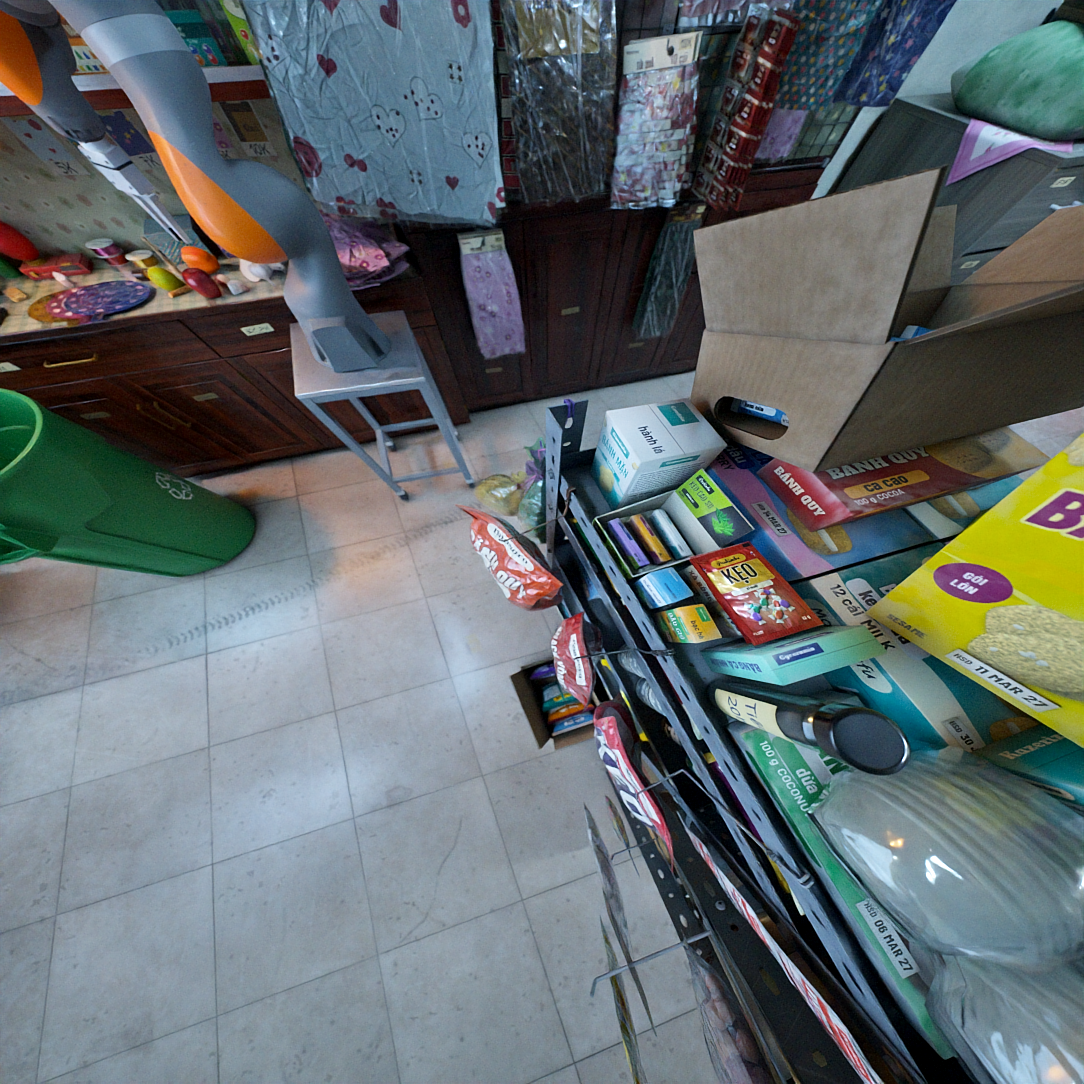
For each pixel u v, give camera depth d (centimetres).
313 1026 94.5
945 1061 20.6
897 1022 21.9
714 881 42.5
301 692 131.8
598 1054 92.8
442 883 107.8
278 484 174.6
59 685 132.2
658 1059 92.5
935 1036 19.7
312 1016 95.3
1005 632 18.9
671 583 27.6
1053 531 15.7
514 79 78.0
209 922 103.5
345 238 103.9
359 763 121.7
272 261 76.4
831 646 22.9
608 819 115.3
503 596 149.4
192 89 56.1
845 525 30.2
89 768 120.4
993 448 28.4
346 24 64.7
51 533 100.2
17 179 95.9
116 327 102.2
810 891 22.0
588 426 194.0
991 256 137.6
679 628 27.8
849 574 28.1
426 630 142.6
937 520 30.5
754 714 23.0
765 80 83.4
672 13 80.6
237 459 167.1
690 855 47.9
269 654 137.9
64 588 149.3
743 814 33.2
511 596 51.8
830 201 15.4
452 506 169.6
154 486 119.8
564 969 99.8
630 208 116.8
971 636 20.5
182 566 142.0
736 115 93.1
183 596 148.2
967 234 128.8
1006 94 112.3
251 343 117.7
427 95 74.3
